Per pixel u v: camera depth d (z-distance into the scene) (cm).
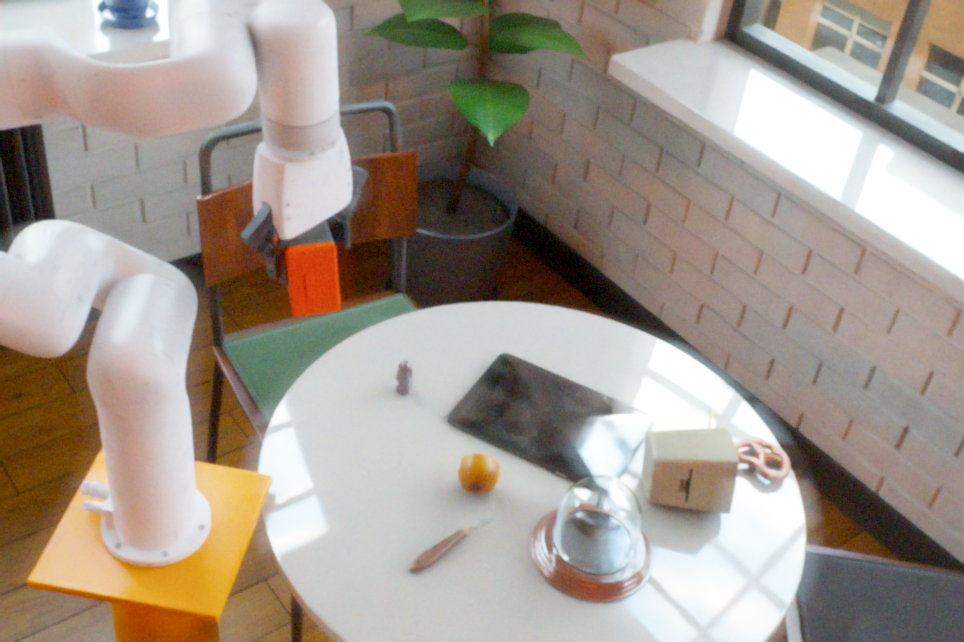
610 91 275.2
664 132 264.9
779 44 243.4
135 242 275.5
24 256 115.4
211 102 100.6
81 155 254.6
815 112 228.5
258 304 290.7
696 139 257.6
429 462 152.4
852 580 179.3
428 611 133.9
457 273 276.6
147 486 126.0
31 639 209.9
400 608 133.9
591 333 176.9
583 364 171.0
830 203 204.7
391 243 280.4
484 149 325.5
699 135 256.3
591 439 157.7
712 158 255.4
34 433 249.1
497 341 173.1
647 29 259.0
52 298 113.3
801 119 225.6
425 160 319.4
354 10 276.3
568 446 156.2
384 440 154.7
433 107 310.1
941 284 191.3
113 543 132.9
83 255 119.4
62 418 253.4
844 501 253.3
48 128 245.3
